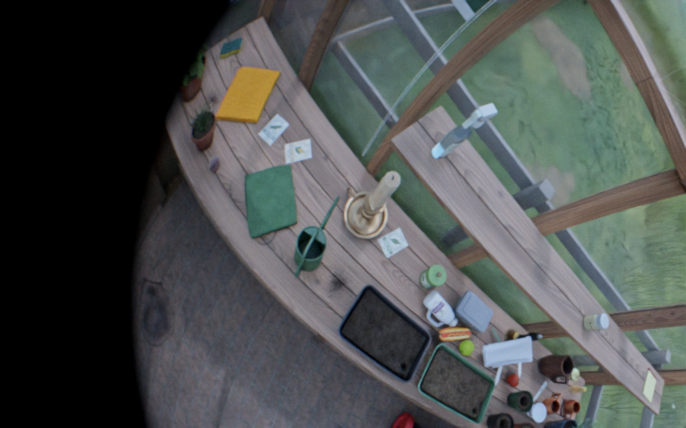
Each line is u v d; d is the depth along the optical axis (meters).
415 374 1.009
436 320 1.134
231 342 0.586
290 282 0.587
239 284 0.654
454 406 1.108
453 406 1.104
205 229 0.405
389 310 0.913
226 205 0.320
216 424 0.389
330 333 0.717
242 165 0.350
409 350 0.969
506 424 1.289
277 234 0.533
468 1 0.395
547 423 1.602
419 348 1.010
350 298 0.802
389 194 0.729
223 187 0.293
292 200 0.566
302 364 0.988
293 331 0.962
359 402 1.272
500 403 1.369
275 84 0.371
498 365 1.364
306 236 0.619
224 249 0.549
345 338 0.747
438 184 0.655
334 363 1.174
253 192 0.411
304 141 0.576
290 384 0.897
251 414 0.626
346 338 0.759
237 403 0.557
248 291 0.709
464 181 0.729
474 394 1.209
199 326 0.386
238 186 0.354
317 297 0.682
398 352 0.924
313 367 1.049
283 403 0.831
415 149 0.587
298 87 0.477
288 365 0.906
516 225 0.900
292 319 0.963
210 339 0.453
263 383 0.741
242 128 0.303
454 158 0.698
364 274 0.859
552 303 1.011
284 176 0.521
